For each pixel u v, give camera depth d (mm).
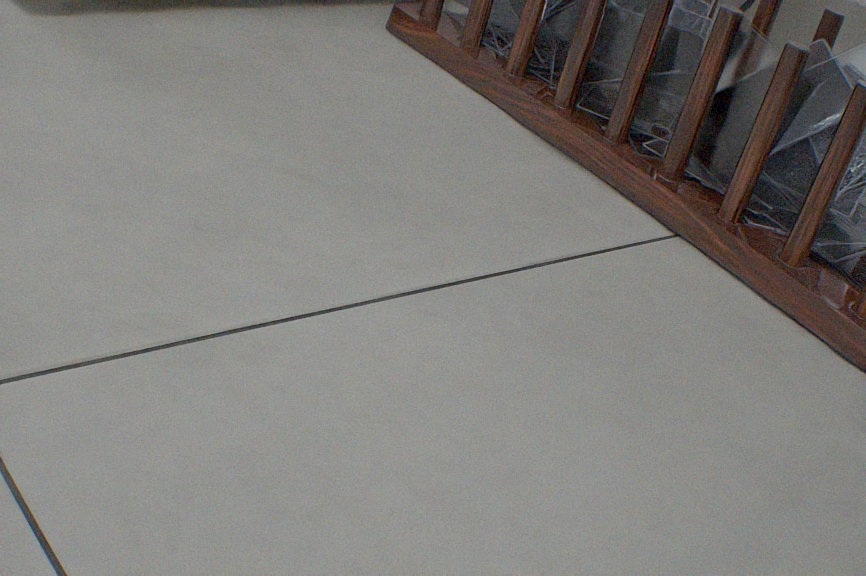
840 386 573
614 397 515
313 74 745
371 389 476
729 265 647
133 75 679
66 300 474
